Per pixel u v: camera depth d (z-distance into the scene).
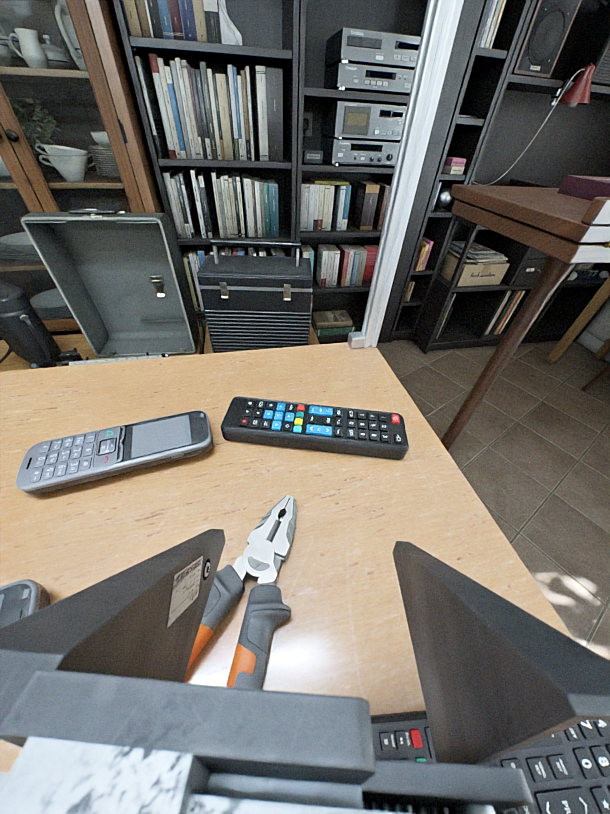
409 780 0.051
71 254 0.875
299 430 0.276
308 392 0.348
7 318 0.815
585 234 0.389
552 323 2.210
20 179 1.047
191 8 0.927
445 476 0.272
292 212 1.380
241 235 1.440
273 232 1.453
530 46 1.142
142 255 0.903
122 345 1.049
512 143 1.574
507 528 1.129
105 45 0.876
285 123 1.289
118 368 0.366
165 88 1.048
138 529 0.226
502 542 0.230
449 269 1.720
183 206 1.304
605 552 1.077
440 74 0.233
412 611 0.114
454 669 0.081
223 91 1.082
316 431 0.276
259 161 1.233
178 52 1.017
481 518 0.244
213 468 0.268
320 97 1.164
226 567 0.193
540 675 0.052
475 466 1.333
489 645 0.067
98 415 0.308
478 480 1.280
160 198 1.306
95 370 0.361
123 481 0.255
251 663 0.156
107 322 1.048
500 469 1.327
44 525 0.225
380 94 1.152
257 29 1.133
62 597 0.192
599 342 2.045
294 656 0.176
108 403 0.321
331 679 0.169
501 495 1.232
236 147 1.199
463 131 1.397
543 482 1.286
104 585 0.076
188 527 0.229
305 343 1.004
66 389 0.334
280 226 1.623
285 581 0.205
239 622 0.187
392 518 0.241
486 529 0.237
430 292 1.833
